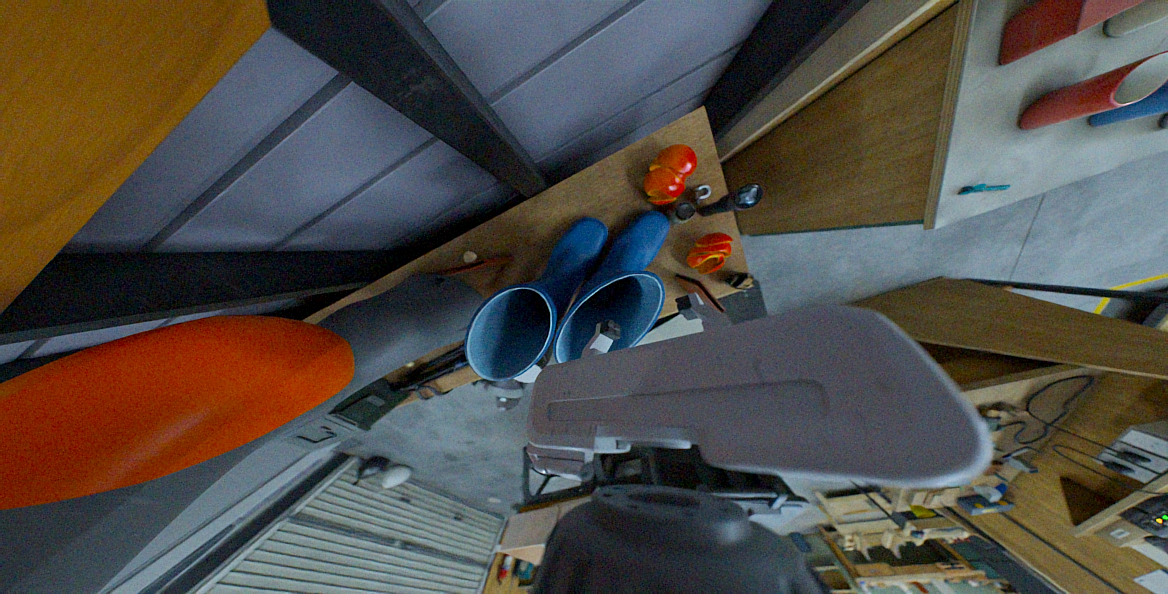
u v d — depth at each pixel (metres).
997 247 1.370
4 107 0.079
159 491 0.149
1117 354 0.785
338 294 0.796
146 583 0.569
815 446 0.059
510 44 0.227
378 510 2.762
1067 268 1.442
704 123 0.367
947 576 3.265
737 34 0.358
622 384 0.121
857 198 0.684
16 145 0.088
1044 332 0.937
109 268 0.255
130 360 0.156
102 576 0.137
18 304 0.209
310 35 0.104
